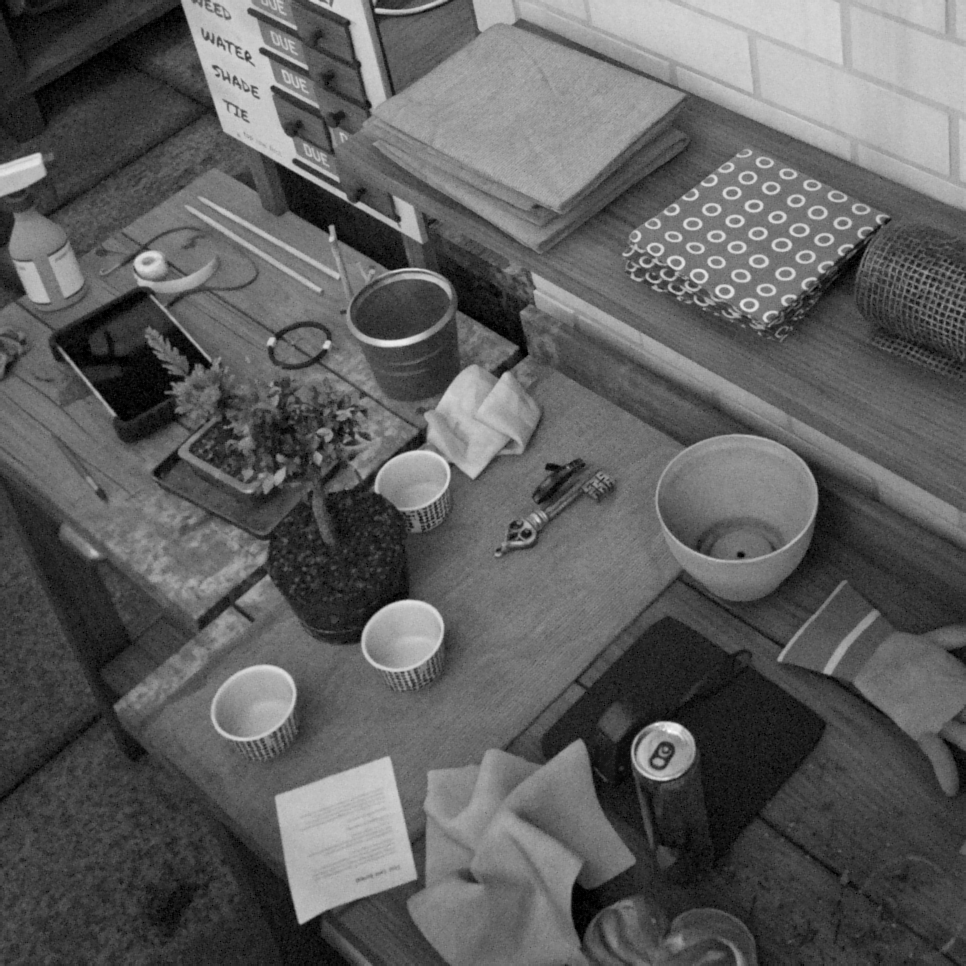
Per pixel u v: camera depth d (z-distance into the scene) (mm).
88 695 2918
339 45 2064
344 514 1899
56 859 2698
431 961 1605
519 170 1595
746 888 1619
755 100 1698
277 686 1806
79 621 2619
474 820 1661
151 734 1822
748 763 1709
